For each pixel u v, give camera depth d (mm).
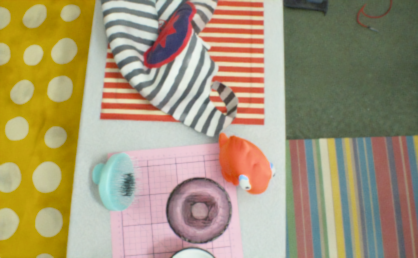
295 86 1614
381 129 1570
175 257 548
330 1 1709
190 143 663
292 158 1538
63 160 982
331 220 1481
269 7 724
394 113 1587
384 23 1685
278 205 639
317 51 1651
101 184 574
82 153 659
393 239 1462
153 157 654
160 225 628
